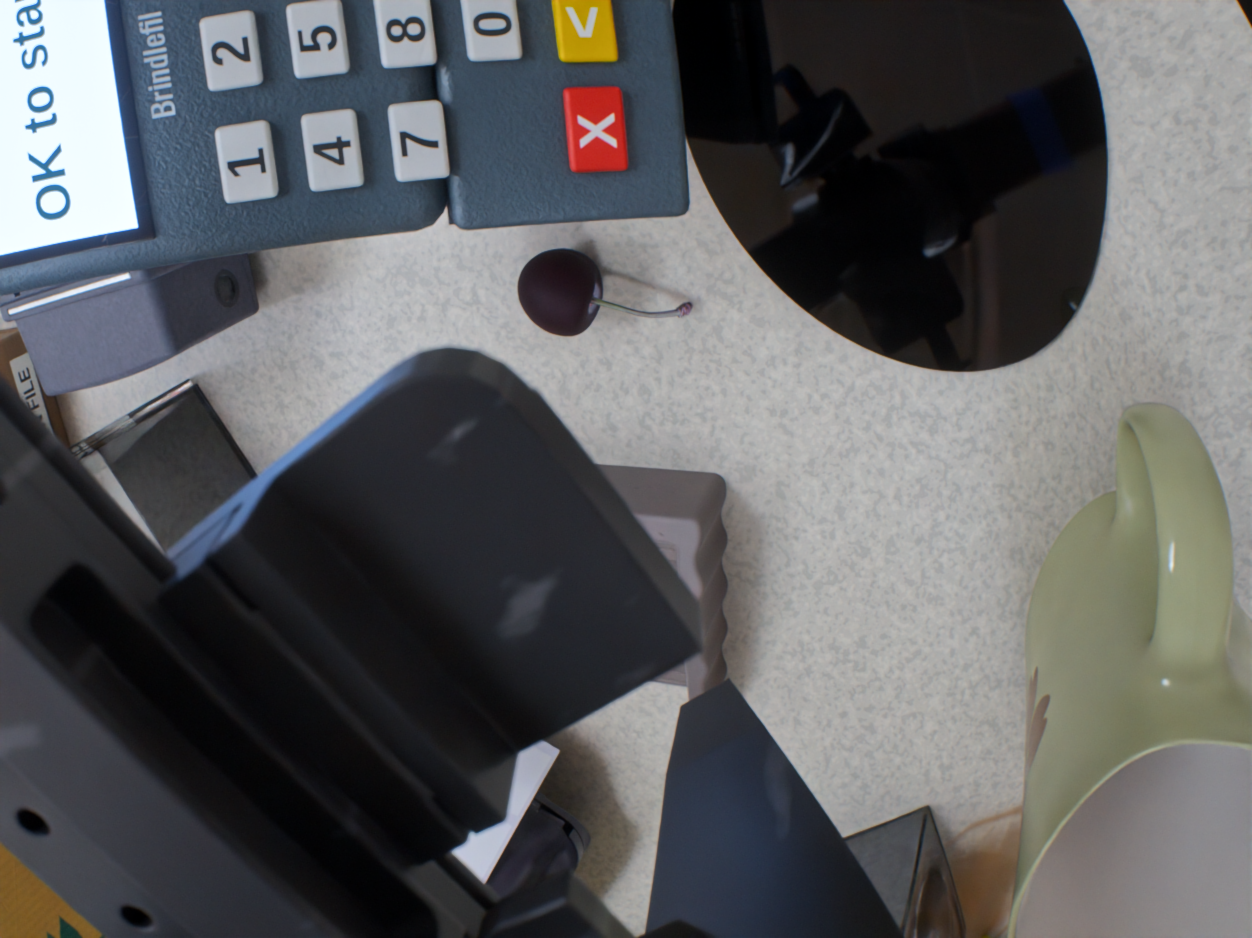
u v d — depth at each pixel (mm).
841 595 289
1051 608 216
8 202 186
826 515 281
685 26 235
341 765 74
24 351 429
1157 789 195
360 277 335
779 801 131
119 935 84
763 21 221
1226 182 152
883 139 217
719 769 145
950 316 228
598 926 69
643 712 352
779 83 228
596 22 170
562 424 71
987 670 266
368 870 75
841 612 292
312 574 71
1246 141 147
